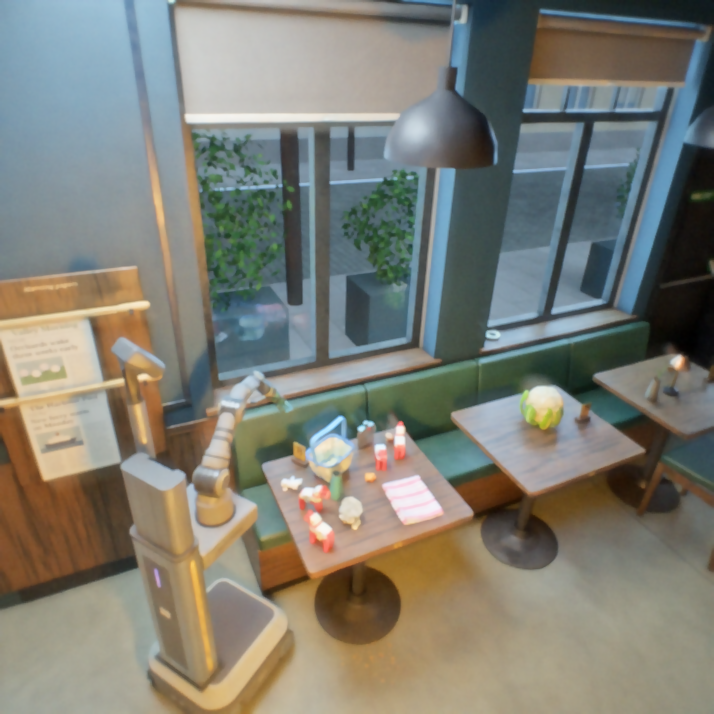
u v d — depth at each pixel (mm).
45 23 1637
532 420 2614
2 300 1909
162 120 1888
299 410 2604
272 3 1901
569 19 2437
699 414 2809
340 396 2689
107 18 1696
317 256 2553
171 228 2064
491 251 2809
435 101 1511
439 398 2964
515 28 2309
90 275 1998
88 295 2027
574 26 2461
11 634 2395
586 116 2872
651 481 3053
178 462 2551
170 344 2272
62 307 2006
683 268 3958
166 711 2141
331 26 2057
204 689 1981
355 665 2332
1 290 1894
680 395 2966
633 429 3357
